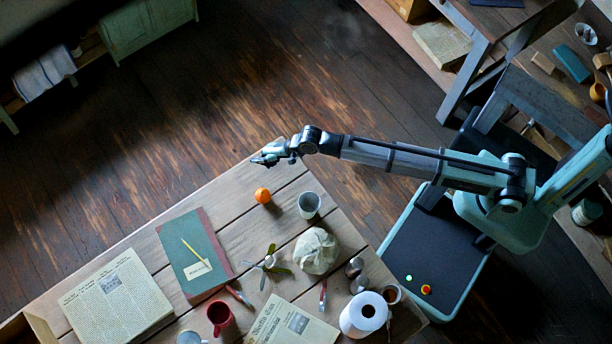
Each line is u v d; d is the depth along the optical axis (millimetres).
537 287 2668
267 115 2991
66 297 1717
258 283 1819
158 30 3053
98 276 1757
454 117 3055
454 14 2395
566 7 2455
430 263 2430
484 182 1557
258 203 1936
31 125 2894
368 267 1861
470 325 2576
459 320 2585
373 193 2838
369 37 3250
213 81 3063
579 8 2375
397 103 3069
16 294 2495
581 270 2714
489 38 2213
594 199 2511
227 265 1815
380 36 3259
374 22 3301
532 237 1672
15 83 2464
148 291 1749
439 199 2363
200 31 3205
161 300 1740
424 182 2879
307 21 3274
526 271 2702
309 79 3101
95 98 2984
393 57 3199
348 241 1896
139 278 1765
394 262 2424
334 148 1637
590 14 2306
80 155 2835
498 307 2618
